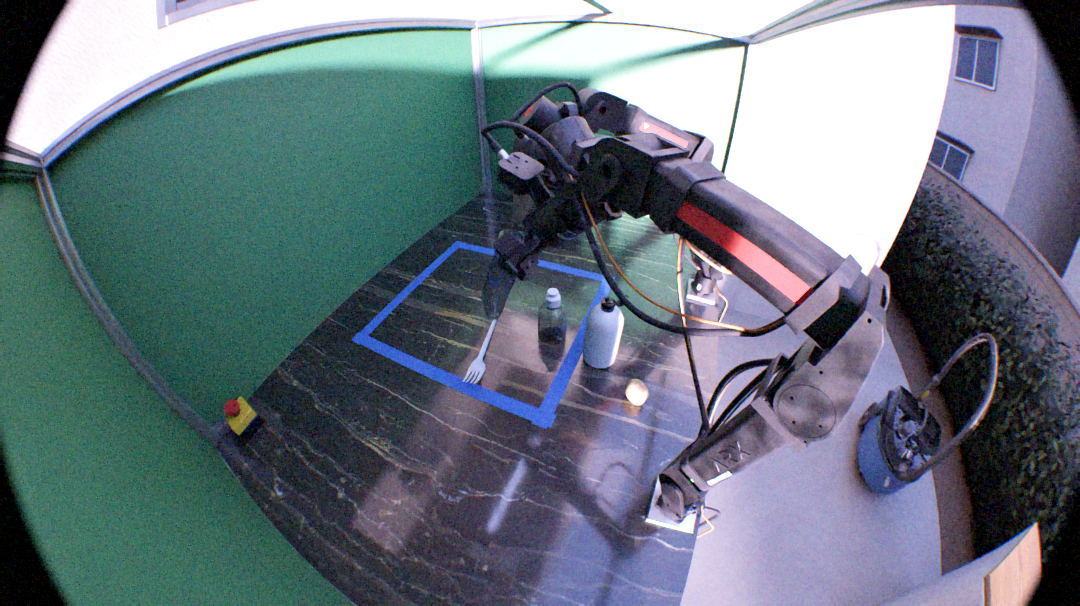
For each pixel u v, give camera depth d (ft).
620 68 2.952
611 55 2.891
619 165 0.852
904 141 2.859
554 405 2.031
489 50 3.288
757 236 0.628
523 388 2.128
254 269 1.826
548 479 1.671
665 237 3.602
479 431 1.889
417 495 1.567
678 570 1.252
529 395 2.088
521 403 2.041
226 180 1.425
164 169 0.967
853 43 2.484
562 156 1.065
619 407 2.012
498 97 3.676
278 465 1.568
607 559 1.333
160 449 0.695
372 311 2.679
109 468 0.277
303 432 1.776
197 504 0.679
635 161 0.814
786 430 0.663
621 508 1.534
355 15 1.870
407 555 1.310
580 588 1.227
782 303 0.631
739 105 2.624
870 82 2.697
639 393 1.926
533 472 1.702
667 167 0.770
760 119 4.049
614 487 1.626
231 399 1.610
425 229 3.655
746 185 4.825
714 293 2.796
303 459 1.634
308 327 2.435
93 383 0.397
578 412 1.992
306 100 1.778
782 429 0.716
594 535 1.431
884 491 2.786
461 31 2.967
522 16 2.815
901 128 2.777
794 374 0.607
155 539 0.294
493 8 3.366
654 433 1.864
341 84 1.998
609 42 2.801
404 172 3.058
